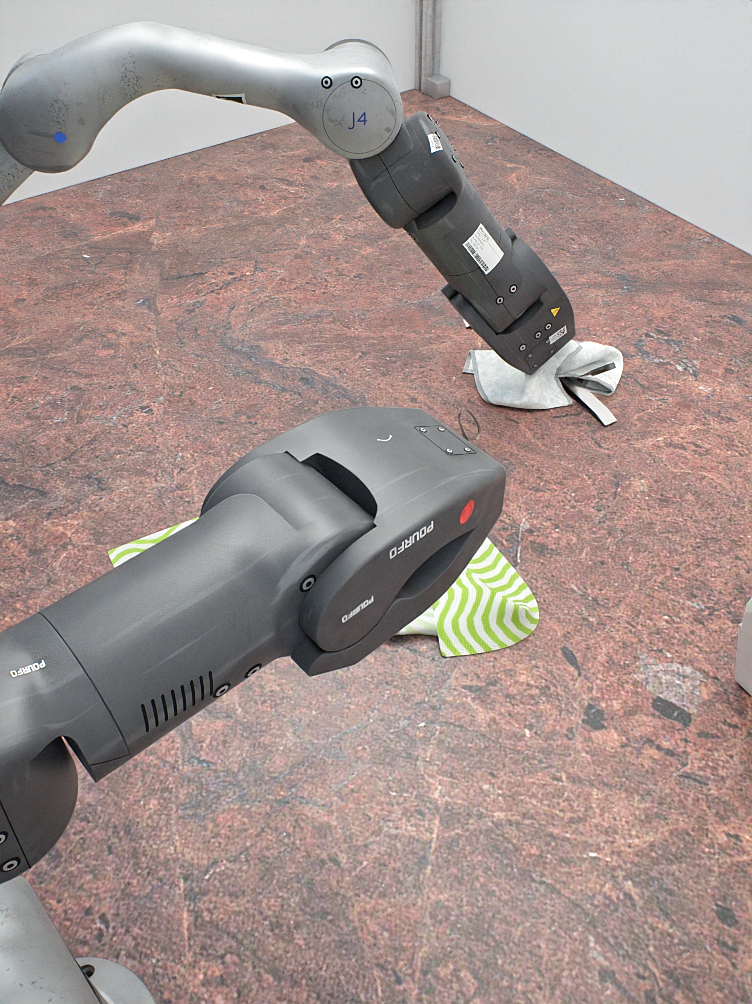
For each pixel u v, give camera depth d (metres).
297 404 0.908
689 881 0.569
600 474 0.830
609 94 1.176
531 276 0.785
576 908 0.559
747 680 0.654
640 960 0.537
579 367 0.936
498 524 0.788
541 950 0.542
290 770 0.627
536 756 0.631
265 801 0.611
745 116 1.024
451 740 0.641
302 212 1.187
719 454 0.846
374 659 0.691
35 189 1.226
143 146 1.275
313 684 0.676
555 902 0.561
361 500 0.383
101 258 1.113
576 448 0.855
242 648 0.337
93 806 0.611
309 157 1.302
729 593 0.730
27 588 0.746
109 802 0.613
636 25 1.097
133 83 0.628
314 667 0.361
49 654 0.308
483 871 0.576
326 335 0.991
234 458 0.853
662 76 1.095
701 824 0.595
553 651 0.693
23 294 1.059
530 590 0.736
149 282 1.073
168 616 0.323
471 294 0.785
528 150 1.306
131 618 0.319
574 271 1.075
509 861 0.580
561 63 1.223
